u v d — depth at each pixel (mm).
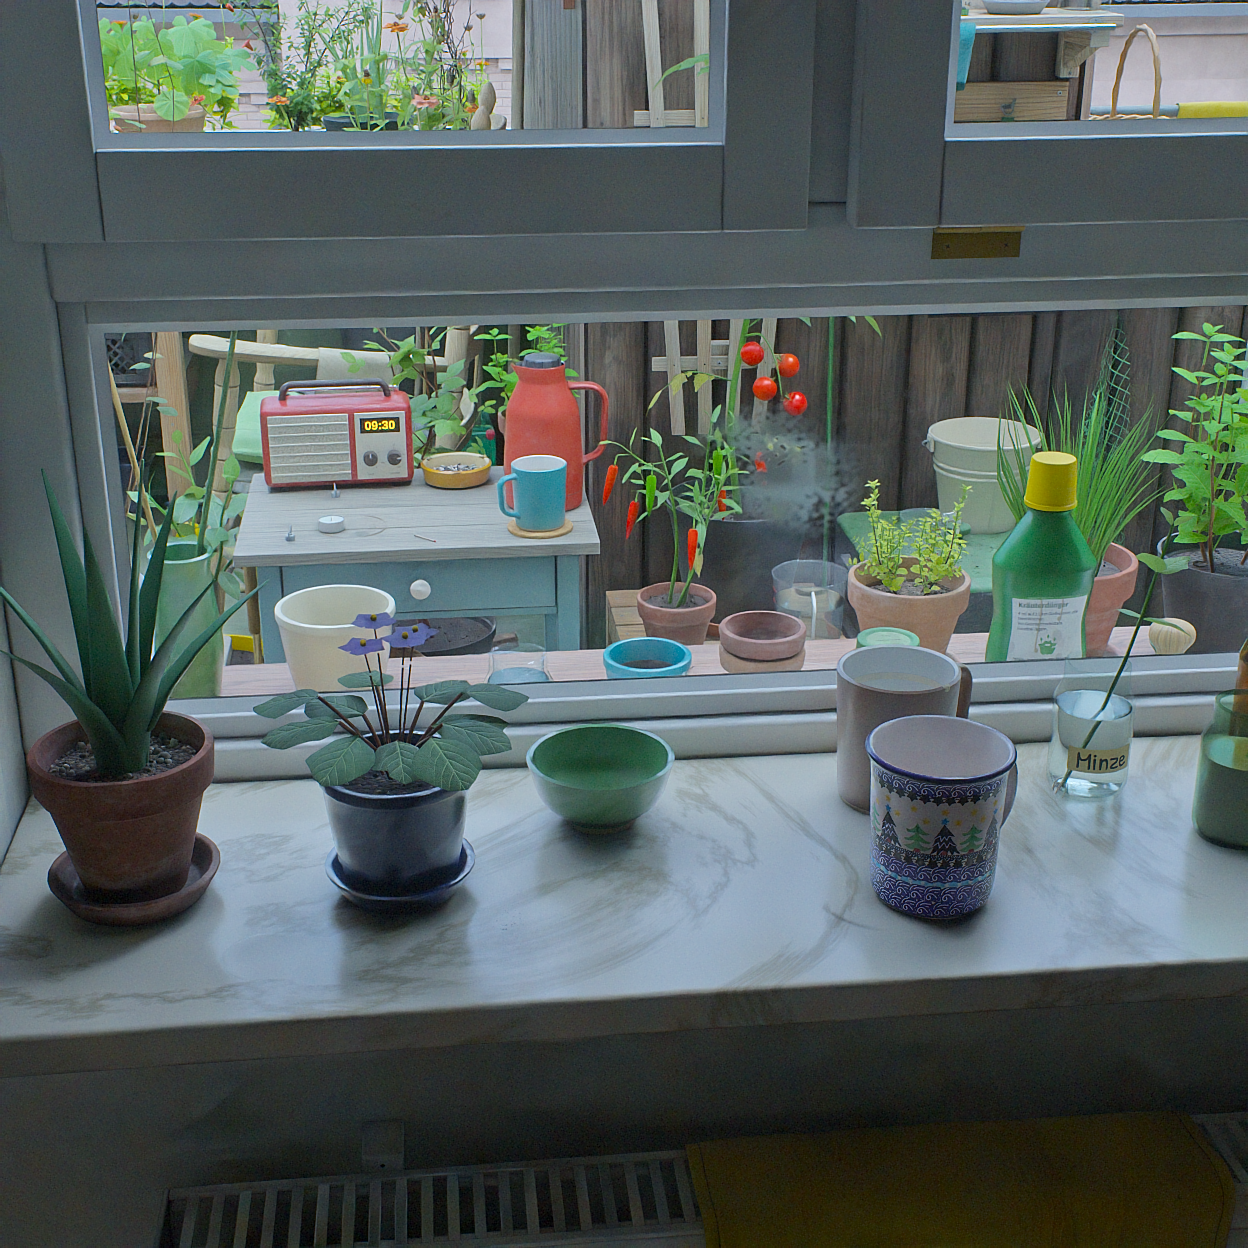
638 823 1233
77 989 1049
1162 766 1314
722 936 1101
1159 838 1215
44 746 1117
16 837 1215
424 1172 1190
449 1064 1214
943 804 1081
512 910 1128
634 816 1201
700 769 1308
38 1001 1038
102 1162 1211
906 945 1092
